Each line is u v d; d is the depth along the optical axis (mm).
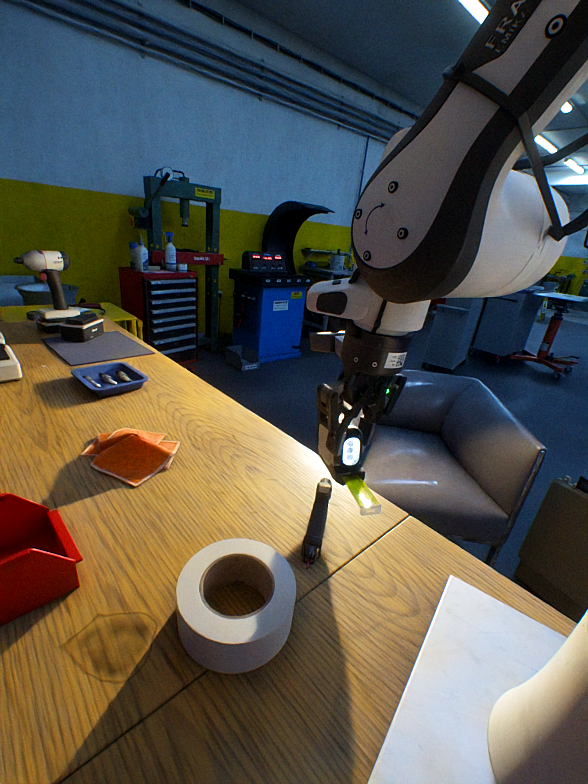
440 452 1592
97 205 3269
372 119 4971
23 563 337
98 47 2891
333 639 363
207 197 3436
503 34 185
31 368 900
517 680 334
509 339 4567
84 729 282
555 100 184
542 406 3554
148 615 367
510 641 367
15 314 1545
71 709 292
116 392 810
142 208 3131
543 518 1462
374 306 372
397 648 361
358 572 439
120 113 3136
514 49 181
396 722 296
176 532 469
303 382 3534
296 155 4406
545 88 177
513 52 182
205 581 371
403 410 1760
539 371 4656
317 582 421
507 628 379
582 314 10327
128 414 737
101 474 559
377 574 439
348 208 5279
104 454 581
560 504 1400
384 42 3836
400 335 398
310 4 3334
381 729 299
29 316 1474
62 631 346
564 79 176
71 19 2693
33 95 2751
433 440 1690
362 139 4984
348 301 381
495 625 381
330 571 436
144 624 359
